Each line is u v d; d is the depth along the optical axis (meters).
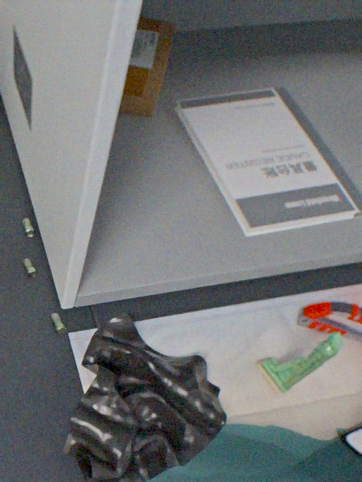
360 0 0.614
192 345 0.470
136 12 0.221
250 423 0.437
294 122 0.538
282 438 0.431
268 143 0.525
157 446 0.405
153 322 0.481
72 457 0.429
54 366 0.465
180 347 0.469
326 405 0.442
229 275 0.475
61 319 0.485
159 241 0.485
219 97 0.556
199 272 0.469
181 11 0.599
